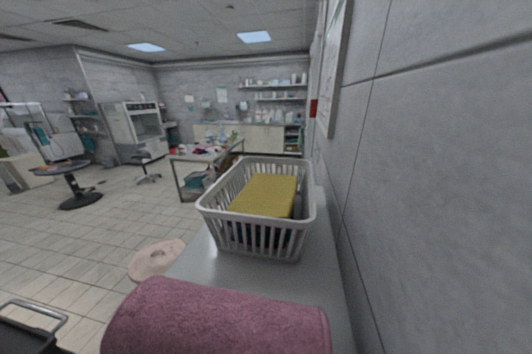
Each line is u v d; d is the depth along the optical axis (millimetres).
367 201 187
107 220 2382
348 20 328
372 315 156
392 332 125
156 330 147
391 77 156
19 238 2097
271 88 4635
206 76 4874
